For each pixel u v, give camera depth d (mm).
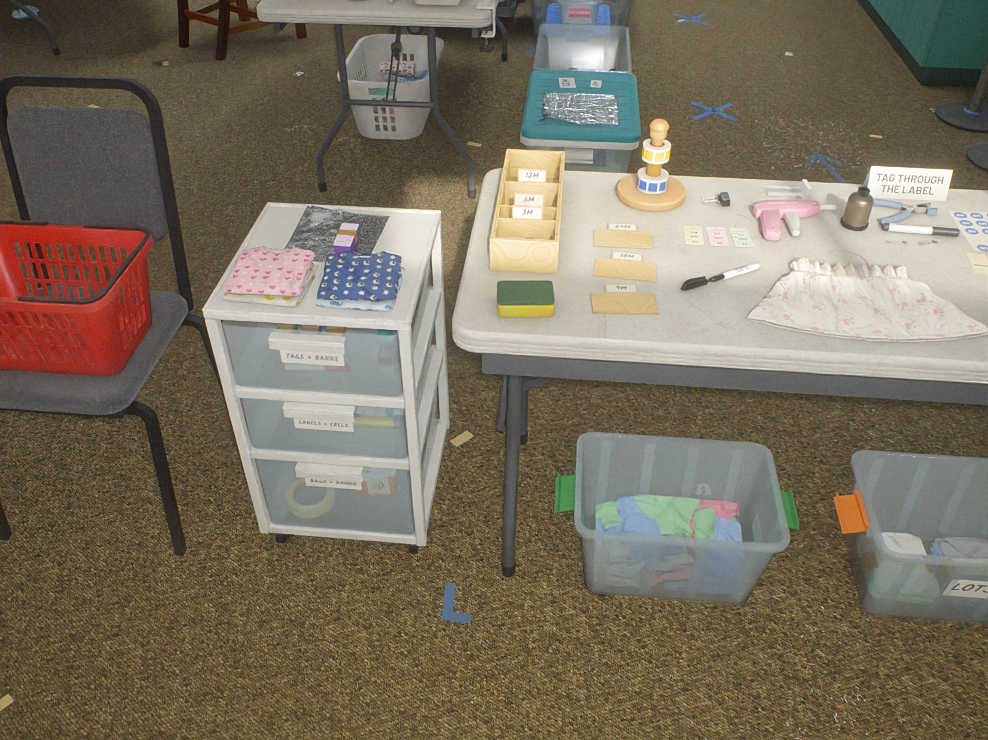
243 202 3262
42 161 1867
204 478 2166
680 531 1955
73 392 1724
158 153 1845
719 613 1856
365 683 1731
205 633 1821
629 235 1641
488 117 3857
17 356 1738
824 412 2349
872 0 4816
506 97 4032
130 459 2217
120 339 1739
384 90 3744
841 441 2262
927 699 1699
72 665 1762
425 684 1730
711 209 1723
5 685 1726
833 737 1640
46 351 1718
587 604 1875
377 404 1667
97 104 3991
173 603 1879
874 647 1790
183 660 1771
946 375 1366
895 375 1376
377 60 3956
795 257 1585
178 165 3503
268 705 1695
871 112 3899
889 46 4567
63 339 1686
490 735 1647
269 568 1951
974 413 2344
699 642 1802
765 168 3469
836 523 2048
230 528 2041
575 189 1789
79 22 4906
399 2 2766
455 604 1876
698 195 1768
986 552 1918
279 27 2807
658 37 4669
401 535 1920
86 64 4390
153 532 2032
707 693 1712
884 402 2379
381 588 1909
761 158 3539
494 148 3613
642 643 1800
